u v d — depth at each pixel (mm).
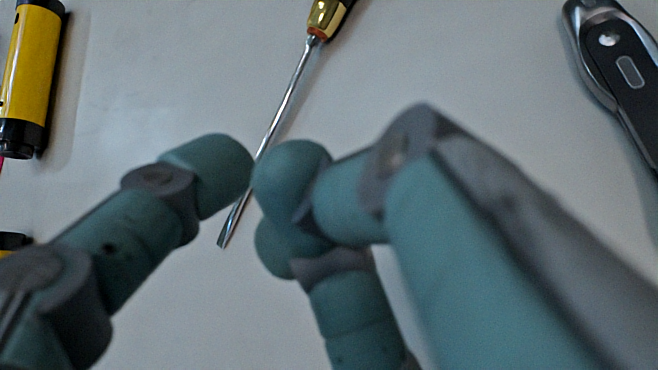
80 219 80
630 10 187
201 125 302
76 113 384
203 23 326
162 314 280
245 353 243
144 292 293
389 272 213
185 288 276
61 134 389
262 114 277
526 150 195
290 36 280
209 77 309
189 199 94
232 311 254
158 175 94
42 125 392
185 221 95
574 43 183
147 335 283
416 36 235
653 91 161
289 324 234
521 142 197
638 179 172
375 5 253
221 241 266
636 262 167
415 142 52
